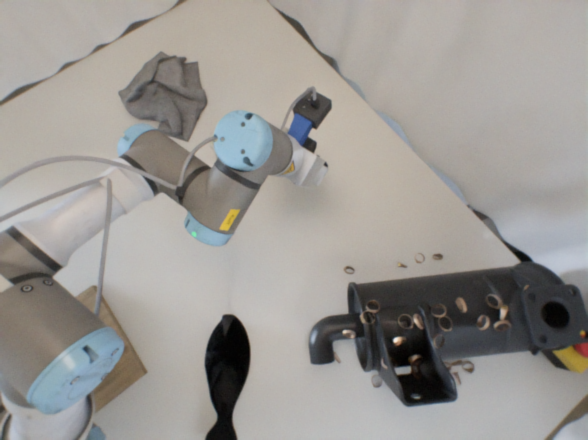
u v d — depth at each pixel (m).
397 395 0.390
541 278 0.473
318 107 0.422
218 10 0.797
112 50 0.765
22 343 0.239
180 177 0.350
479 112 0.497
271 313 0.598
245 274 0.618
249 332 0.589
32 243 0.287
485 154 0.553
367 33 0.600
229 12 0.795
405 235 0.638
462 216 0.648
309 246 0.632
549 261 0.586
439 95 0.547
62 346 0.243
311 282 0.613
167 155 0.362
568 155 0.427
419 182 0.668
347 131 0.702
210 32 0.778
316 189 0.665
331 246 0.632
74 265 0.624
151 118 0.697
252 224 0.645
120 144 0.372
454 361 0.574
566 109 0.403
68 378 0.235
